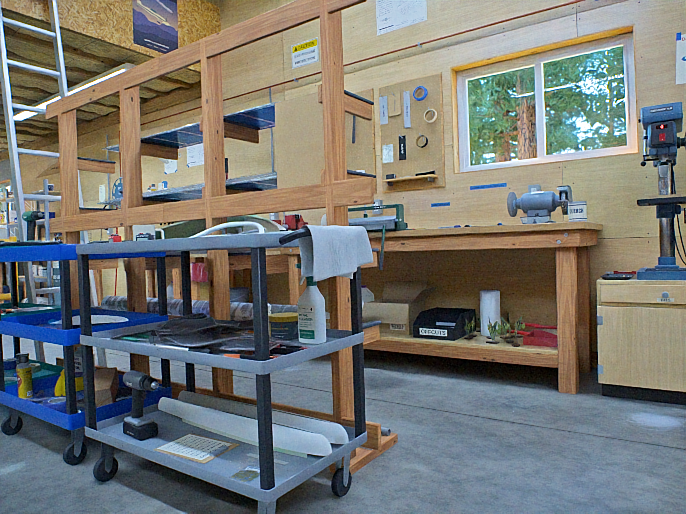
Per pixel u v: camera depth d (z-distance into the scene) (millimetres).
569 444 1935
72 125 2850
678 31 2777
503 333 3186
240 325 1885
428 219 3710
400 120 3788
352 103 1906
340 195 1713
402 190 3805
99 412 1920
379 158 3931
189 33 4594
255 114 2154
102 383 2106
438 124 3613
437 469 1768
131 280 2455
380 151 3903
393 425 2224
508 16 3322
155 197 2560
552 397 2532
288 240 1274
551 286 3227
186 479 1749
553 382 2801
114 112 6026
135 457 1951
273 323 1681
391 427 2200
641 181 2914
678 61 2783
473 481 1666
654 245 2888
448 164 3605
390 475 1735
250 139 2343
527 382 2823
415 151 3726
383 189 3893
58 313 2464
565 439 1986
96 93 2576
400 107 3772
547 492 1569
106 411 1944
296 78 4328
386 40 3859
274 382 3023
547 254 3235
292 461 1483
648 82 2874
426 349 3042
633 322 2372
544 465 1762
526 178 3296
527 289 3315
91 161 2981
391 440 1982
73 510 1545
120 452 2004
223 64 4906
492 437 2041
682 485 1565
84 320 1728
